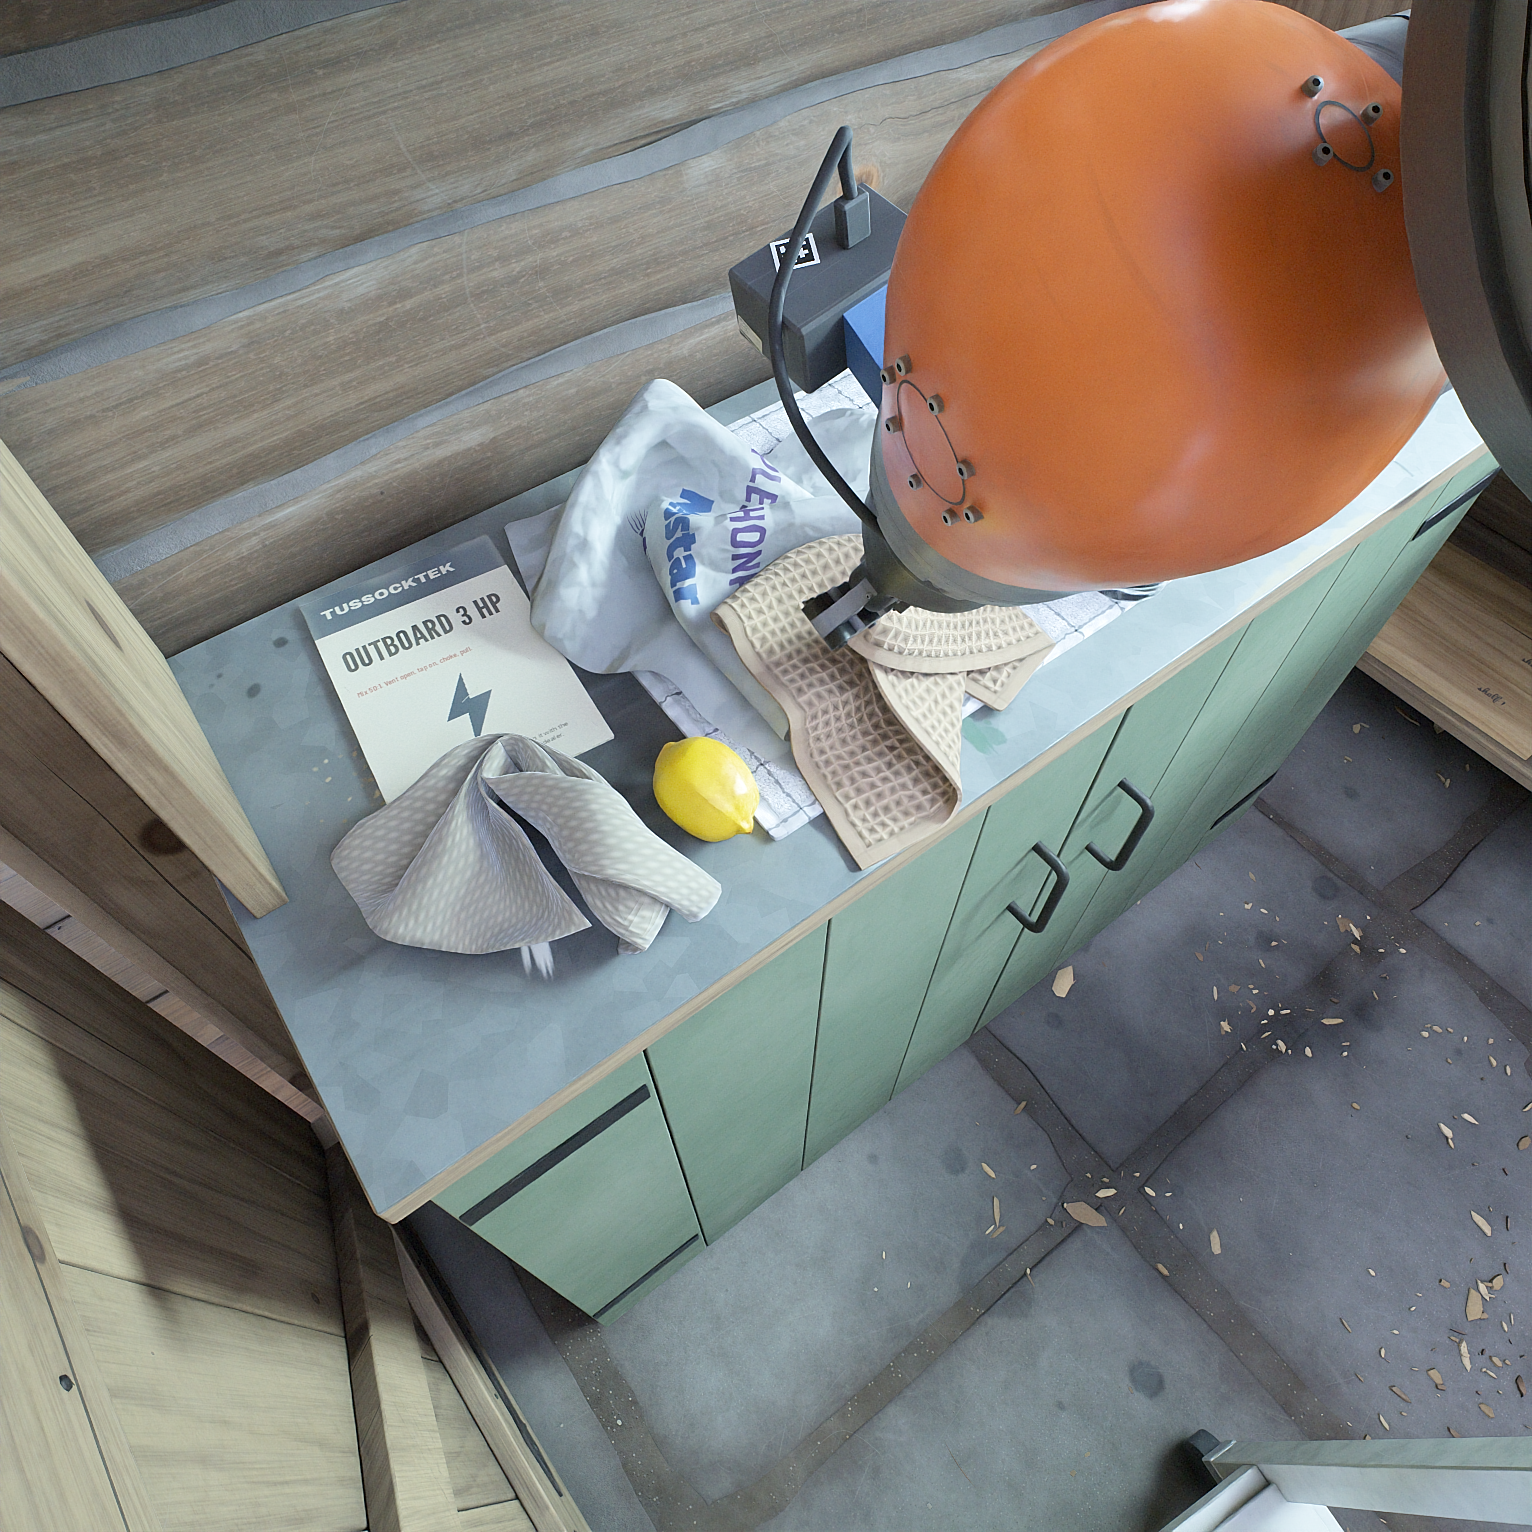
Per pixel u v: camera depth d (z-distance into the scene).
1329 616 0.930
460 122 0.583
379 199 0.588
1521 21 0.098
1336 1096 1.323
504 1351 1.164
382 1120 0.499
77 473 0.583
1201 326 0.181
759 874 0.577
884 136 0.781
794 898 0.568
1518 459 0.125
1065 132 0.185
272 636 0.686
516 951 0.551
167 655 0.704
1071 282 0.188
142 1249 0.533
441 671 0.661
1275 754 1.280
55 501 0.586
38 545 0.450
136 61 0.482
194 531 0.661
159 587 0.666
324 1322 0.731
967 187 0.201
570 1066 0.514
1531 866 1.514
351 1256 0.853
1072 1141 1.297
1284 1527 0.888
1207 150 0.176
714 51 0.651
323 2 0.513
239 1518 0.449
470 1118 0.499
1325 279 0.180
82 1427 0.344
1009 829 0.744
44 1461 0.314
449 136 0.585
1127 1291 1.192
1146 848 1.158
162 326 0.569
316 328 0.616
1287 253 0.178
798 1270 1.211
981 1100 1.326
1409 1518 1.064
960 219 0.204
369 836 0.573
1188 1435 1.109
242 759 0.627
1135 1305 1.184
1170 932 1.459
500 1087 0.508
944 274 0.213
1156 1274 1.203
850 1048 0.911
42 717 0.617
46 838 0.678
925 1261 1.215
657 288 0.748
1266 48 0.185
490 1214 0.612
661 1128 0.712
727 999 0.612
